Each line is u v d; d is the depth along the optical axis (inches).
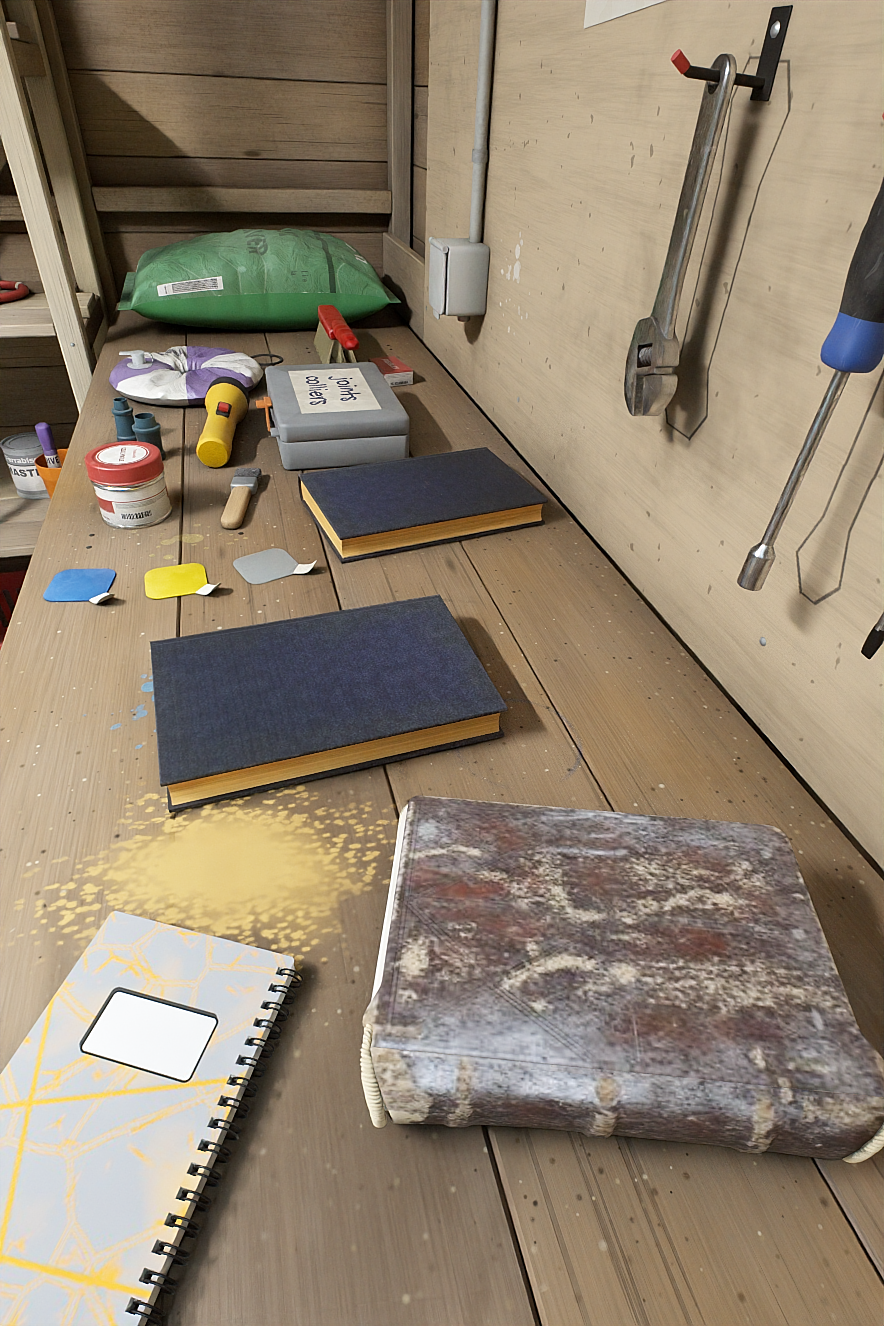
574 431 28.85
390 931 12.64
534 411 32.50
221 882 15.65
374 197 55.48
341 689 19.05
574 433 28.88
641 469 24.33
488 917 12.90
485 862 13.82
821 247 15.82
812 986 12.11
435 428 37.21
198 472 31.98
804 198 16.09
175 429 35.78
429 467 30.43
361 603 24.38
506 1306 10.40
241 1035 12.76
